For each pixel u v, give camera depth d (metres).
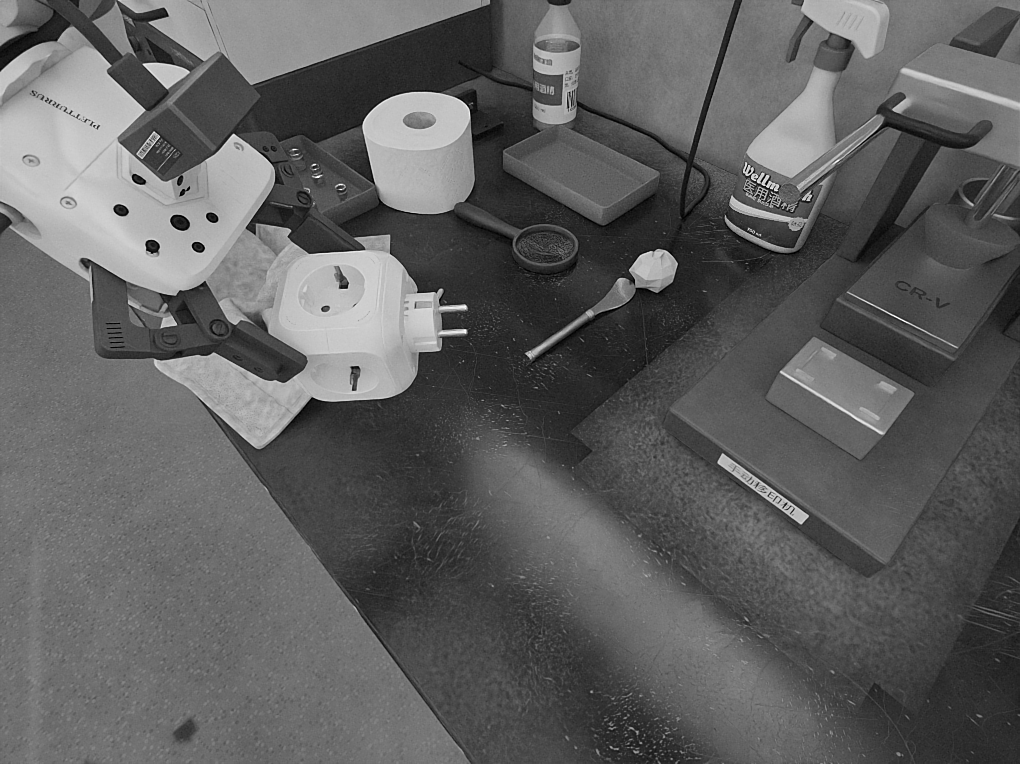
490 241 0.725
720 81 0.783
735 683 0.402
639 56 0.853
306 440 0.534
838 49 0.548
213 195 0.281
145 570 1.265
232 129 0.233
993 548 0.463
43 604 1.220
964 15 0.565
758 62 0.733
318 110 0.855
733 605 0.436
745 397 0.507
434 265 0.696
